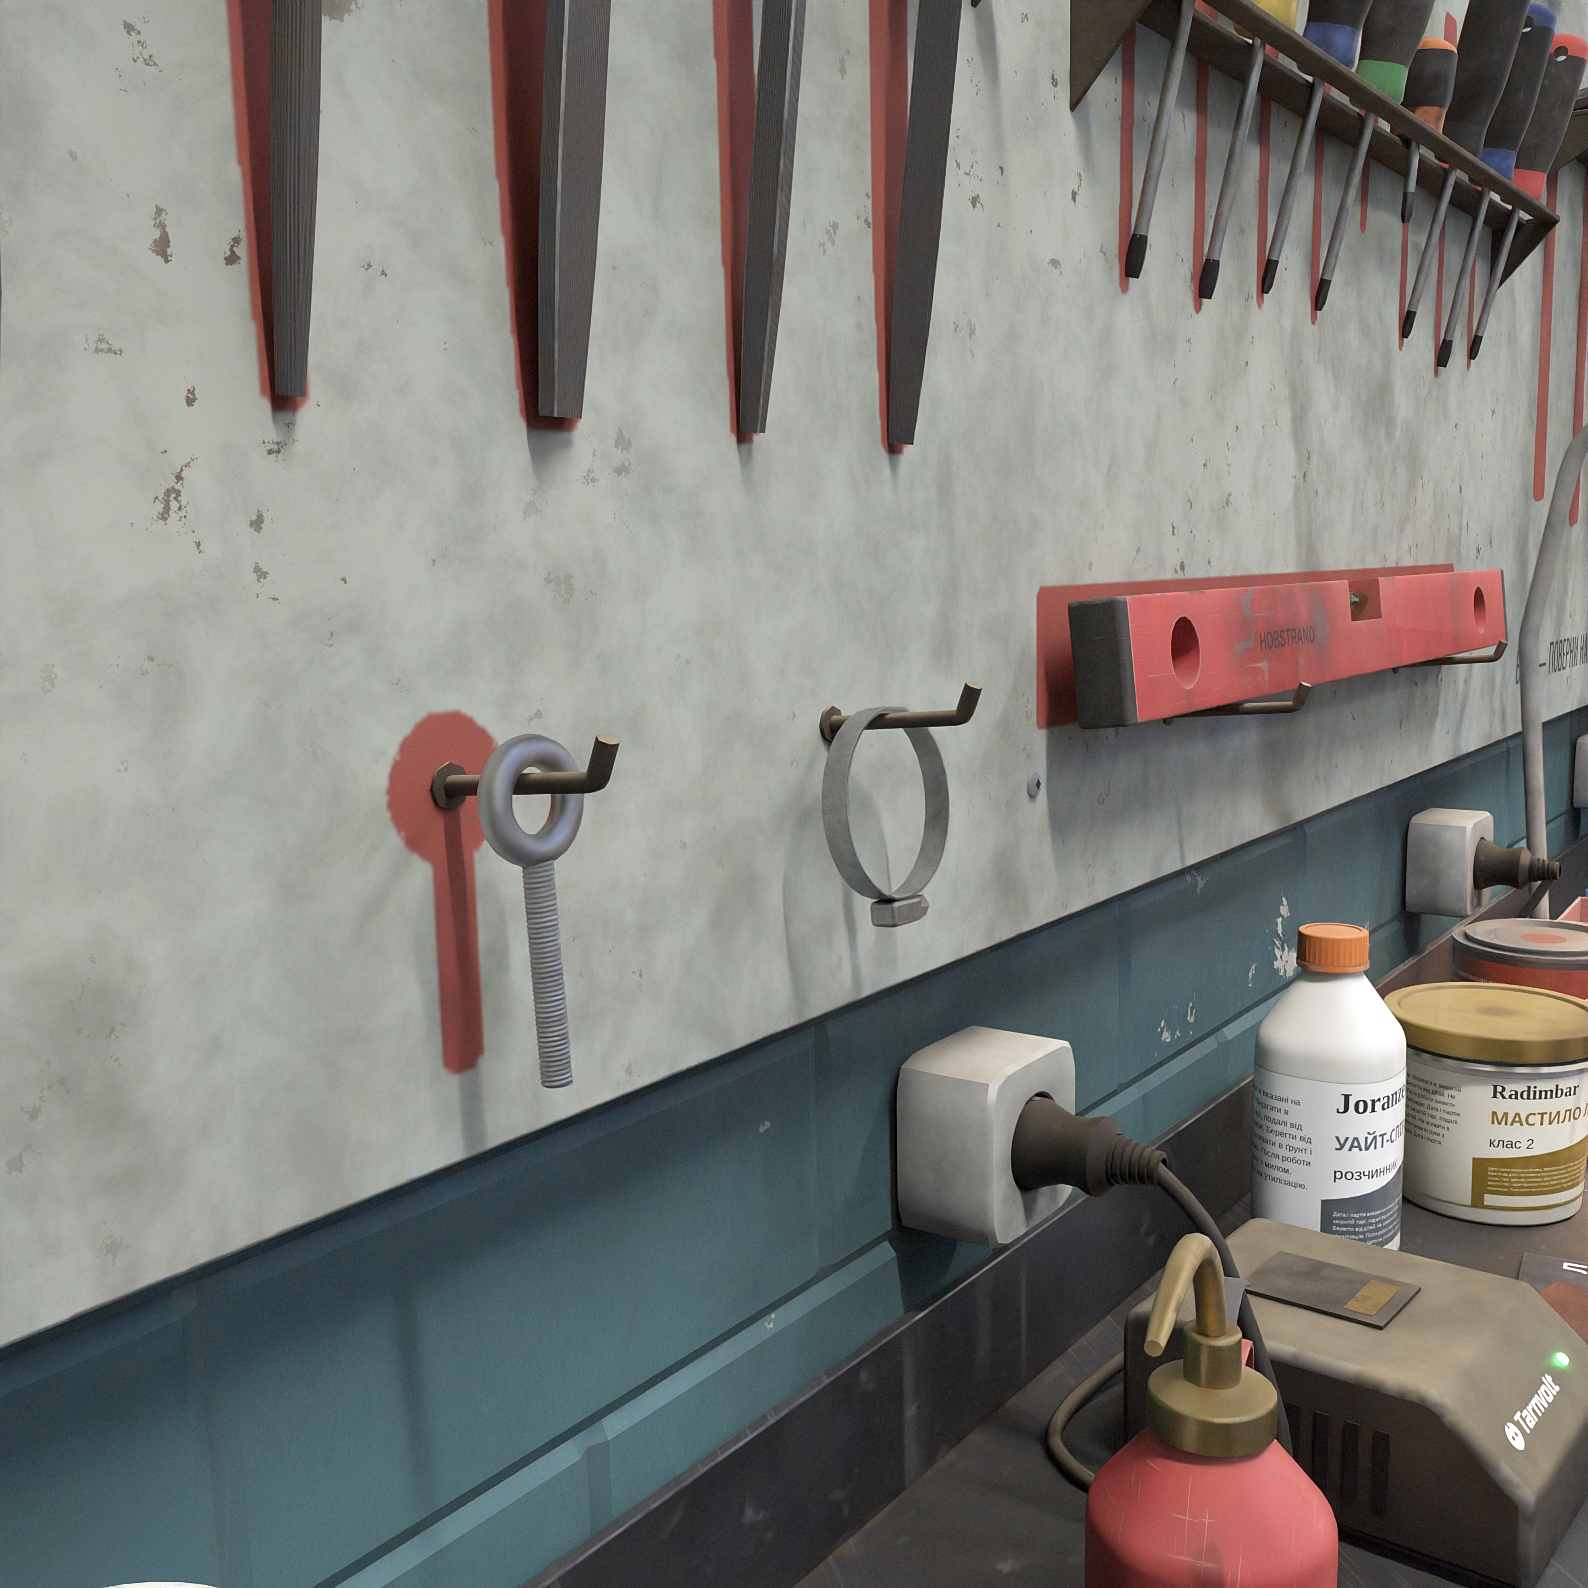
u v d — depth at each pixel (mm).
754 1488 576
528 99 412
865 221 534
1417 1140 927
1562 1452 605
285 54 338
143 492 335
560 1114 448
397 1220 450
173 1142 351
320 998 380
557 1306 503
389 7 376
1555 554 1212
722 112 472
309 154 345
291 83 339
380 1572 454
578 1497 517
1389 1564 607
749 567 498
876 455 549
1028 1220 653
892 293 549
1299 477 874
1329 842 1065
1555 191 1286
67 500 322
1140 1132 850
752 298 476
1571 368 1378
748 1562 576
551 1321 501
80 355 322
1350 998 815
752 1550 578
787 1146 596
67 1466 373
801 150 504
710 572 483
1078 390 663
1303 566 889
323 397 369
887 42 536
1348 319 919
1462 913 1178
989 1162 626
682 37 457
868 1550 623
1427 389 1050
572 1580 502
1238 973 949
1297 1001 826
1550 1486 589
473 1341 475
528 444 421
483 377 407
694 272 468
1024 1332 737
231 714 356
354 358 375
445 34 390
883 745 565
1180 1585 491
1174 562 751
